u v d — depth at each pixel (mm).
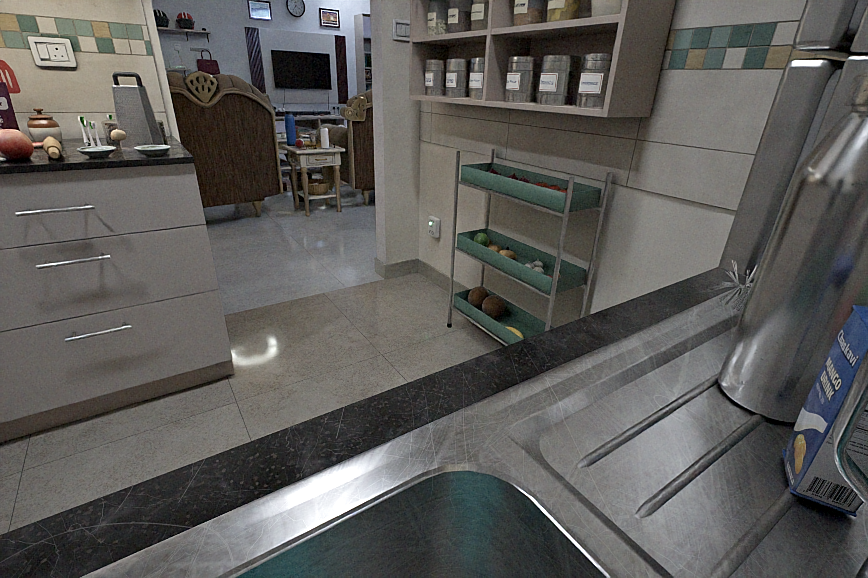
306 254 2984
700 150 1239
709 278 600
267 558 231
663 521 263
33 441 1406
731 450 317
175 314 1501
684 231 1332
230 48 6668
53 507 1197
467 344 2019
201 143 3103
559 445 316
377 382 1741
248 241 3180
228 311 2225
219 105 3083
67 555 228
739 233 655
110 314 1392
